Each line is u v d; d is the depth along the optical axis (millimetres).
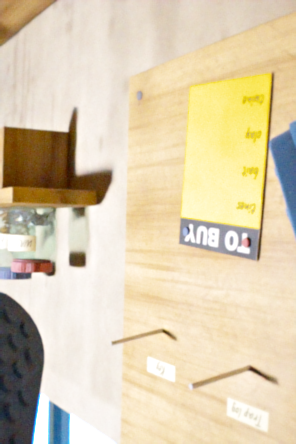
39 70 1146
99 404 913
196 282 664
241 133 594
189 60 676
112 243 887
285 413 542
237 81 599
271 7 595
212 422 636
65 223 1032
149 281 749
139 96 768
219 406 626
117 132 876
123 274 858
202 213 650
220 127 623
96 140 934
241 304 598
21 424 95
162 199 724
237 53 603
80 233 980
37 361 104
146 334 711
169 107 712
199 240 655
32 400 100
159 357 728
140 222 769
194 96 663
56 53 1076
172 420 702
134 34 834
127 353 796
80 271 979
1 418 92
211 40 682
